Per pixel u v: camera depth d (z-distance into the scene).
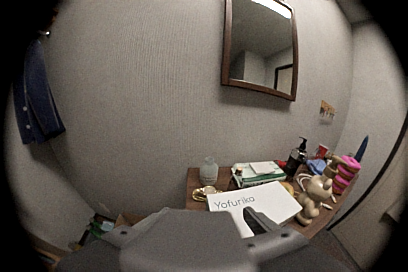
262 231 0.059
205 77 0.280
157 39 0.202
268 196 0.175
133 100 0.272
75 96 0.192
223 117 0.340
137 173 0.388
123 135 0.312
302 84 0.313
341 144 0.538
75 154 0.289
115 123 0.288
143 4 0.117
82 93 0.201
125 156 0.347
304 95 0.336
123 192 0.431
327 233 0.416
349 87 0.331
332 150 0.598
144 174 0.394
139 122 0.305
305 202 0.159
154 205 0.494
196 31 0.209
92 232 0.342
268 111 0.351
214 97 0.309
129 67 0.223
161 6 0.139
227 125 0.354
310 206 0.142
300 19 0.163
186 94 0.294
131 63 0.219
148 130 0.322
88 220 0.413
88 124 0.259
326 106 0.349
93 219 0.439
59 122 0.178
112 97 0.249
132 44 0.189
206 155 0.392
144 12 0.138
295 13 0.150
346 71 0.269
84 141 0.280
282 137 0.411
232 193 0.188
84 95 0.208
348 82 0.310
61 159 0.270
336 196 0.186
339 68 0.265
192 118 0.328
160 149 0.357
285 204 0.150
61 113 0.186
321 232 0.466
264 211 0.144
